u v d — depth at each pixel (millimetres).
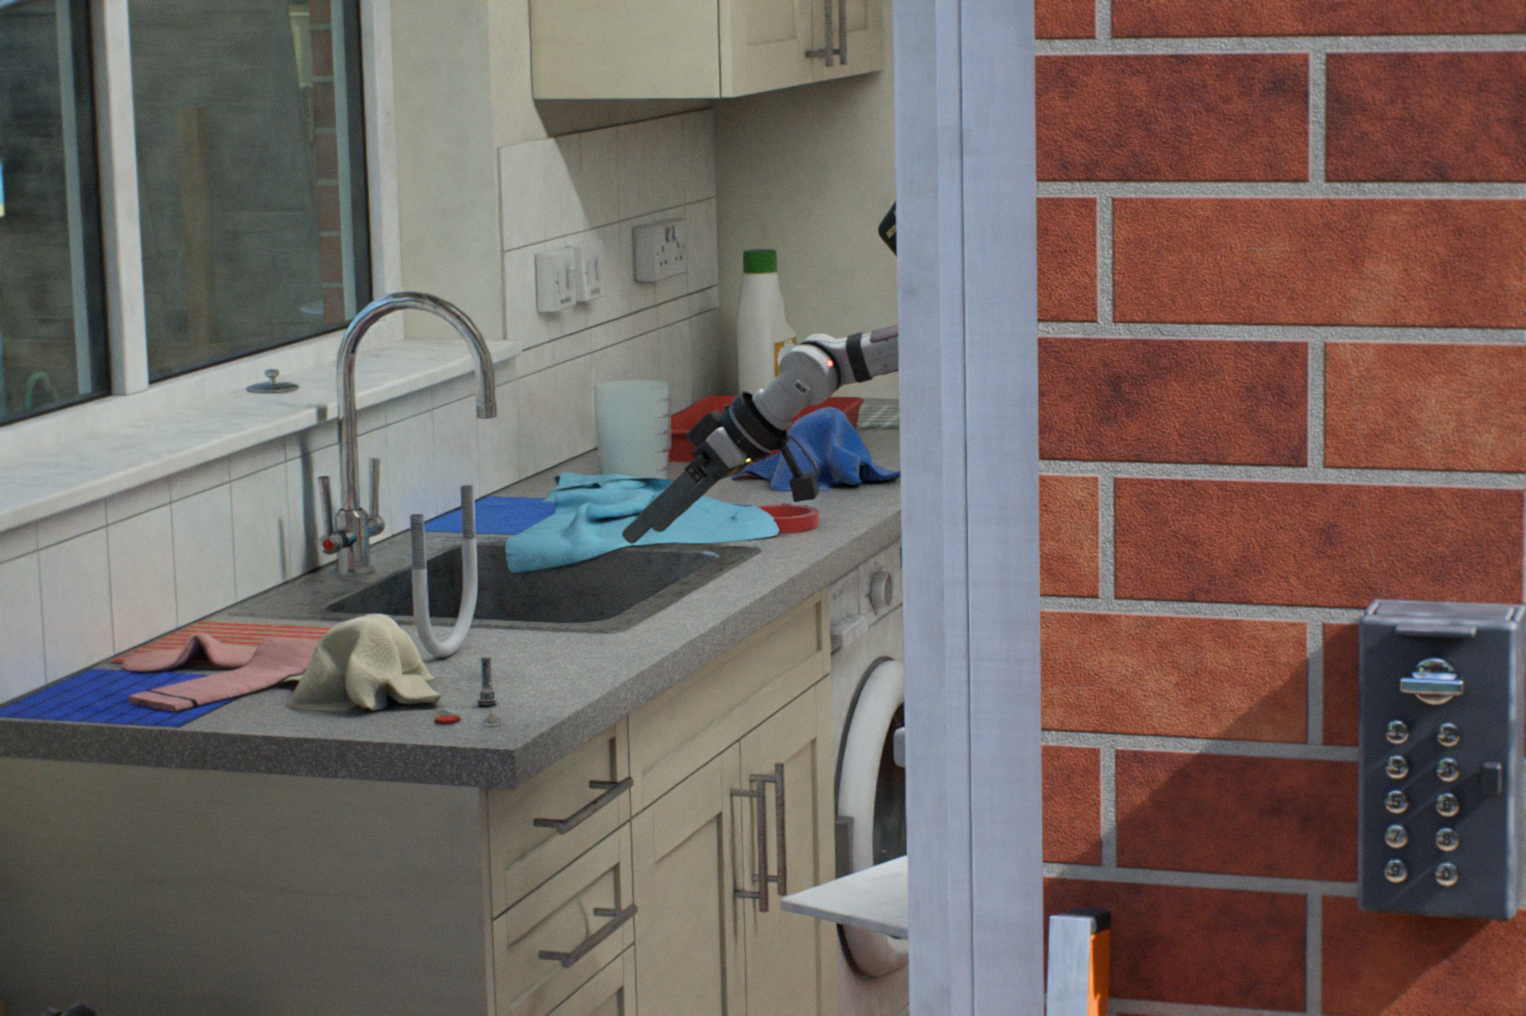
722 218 5783
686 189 5626
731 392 5833
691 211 5653
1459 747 1742
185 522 4002
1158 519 1822
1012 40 1862
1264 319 1785
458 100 4872
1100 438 1824
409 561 4370
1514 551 1765
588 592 4452
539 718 3508
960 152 1883
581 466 5106
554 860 3600
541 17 4970
